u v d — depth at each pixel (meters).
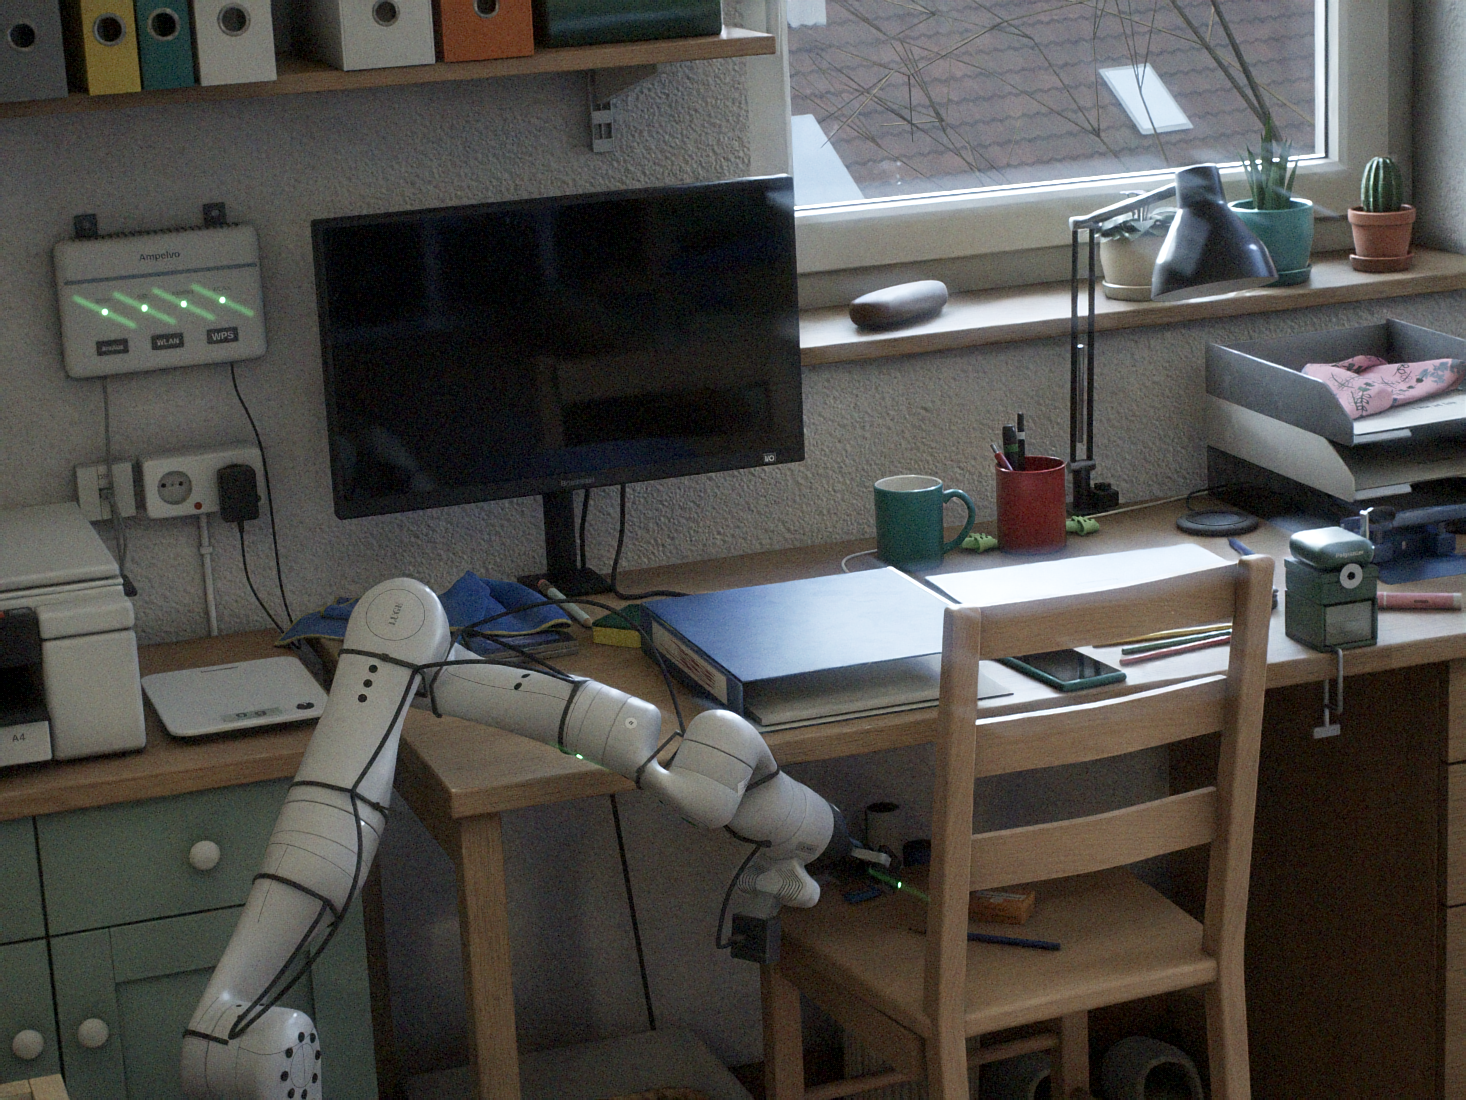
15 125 3.321
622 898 3.764
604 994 3.784
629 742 2.799
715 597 3.270
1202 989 3.204
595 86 3.511
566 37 3.274
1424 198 4.115
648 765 2.792
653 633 3.228
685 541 3.686
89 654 3.042
